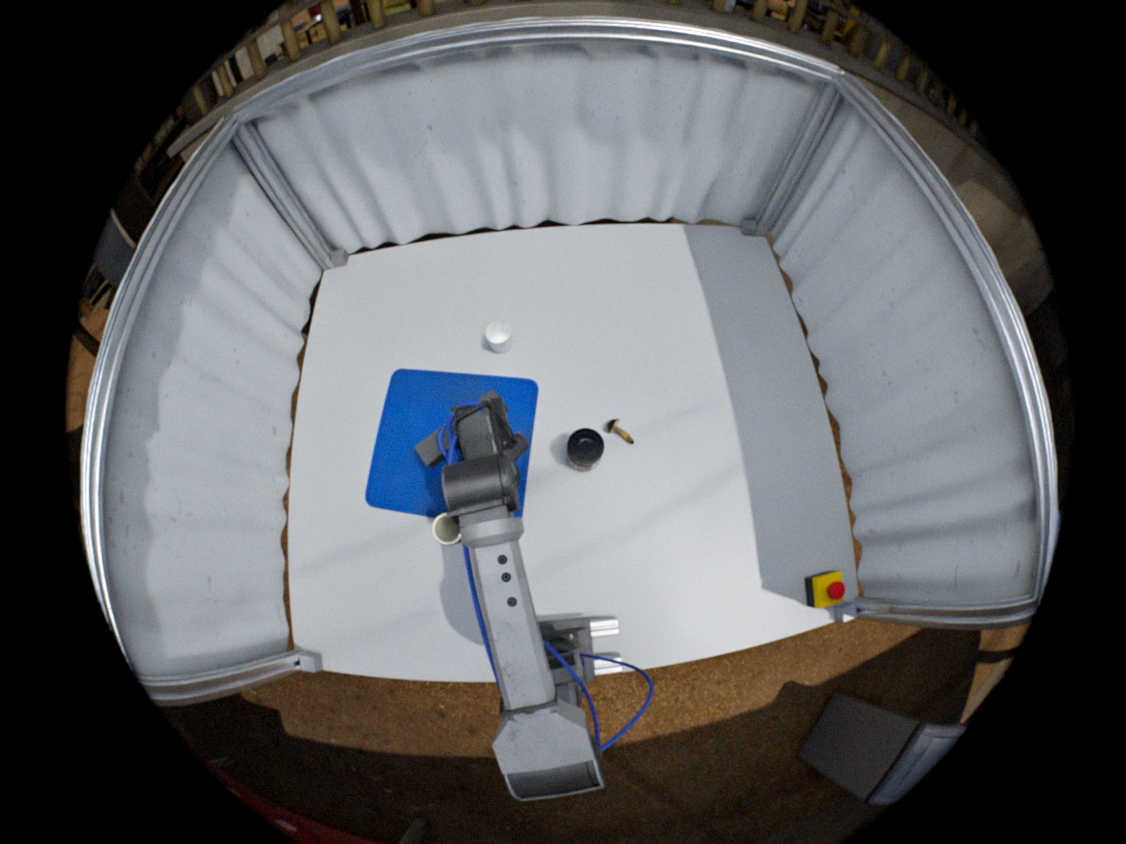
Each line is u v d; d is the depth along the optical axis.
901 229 0.537
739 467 0.818
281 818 0.702
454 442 0.389
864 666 1.285
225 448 0.602
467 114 0.663
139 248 0.322
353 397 0.859
